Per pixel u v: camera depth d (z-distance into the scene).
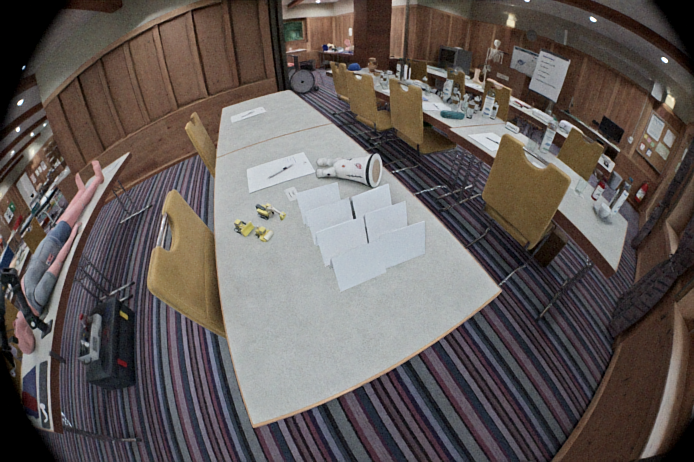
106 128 1.589
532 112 2.012
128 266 1.446
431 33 3.887
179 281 0.449
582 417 0.651
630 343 0.726
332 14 5.967
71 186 1.541
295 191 0.869
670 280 0.510
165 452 0.599
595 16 0.948
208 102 2.360
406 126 1.648
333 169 0.882
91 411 0.510
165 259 0.422
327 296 0.588
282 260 0.660
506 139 0.858
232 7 1.607
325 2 5.483
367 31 2.634
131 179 2.285
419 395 0.998
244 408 0.911
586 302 1.247
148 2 0.843
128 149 2.000
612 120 2.126
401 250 0.639
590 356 0.957
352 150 1.088
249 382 0.429
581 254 1.573
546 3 1.616
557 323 1.179
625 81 1.443
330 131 1.250
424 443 0.822
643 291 0.790
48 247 0.459
